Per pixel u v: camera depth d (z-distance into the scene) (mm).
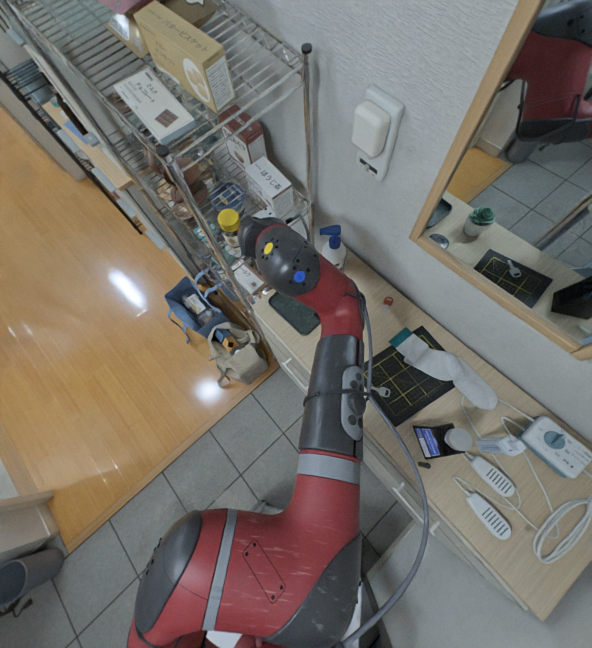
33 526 1576
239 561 349
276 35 693
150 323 2016
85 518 1671
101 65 1012
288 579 350
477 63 448
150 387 1873
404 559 1354
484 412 809
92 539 1637
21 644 1527
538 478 757
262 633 349
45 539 1601
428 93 519
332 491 399
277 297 955
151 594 348
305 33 632
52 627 1538
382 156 643
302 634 343
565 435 725
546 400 802
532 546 717
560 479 754
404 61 518
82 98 1033
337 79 637
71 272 2183
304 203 982
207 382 1857
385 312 915
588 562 704
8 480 1762
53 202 2395
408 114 566
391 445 796
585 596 692
